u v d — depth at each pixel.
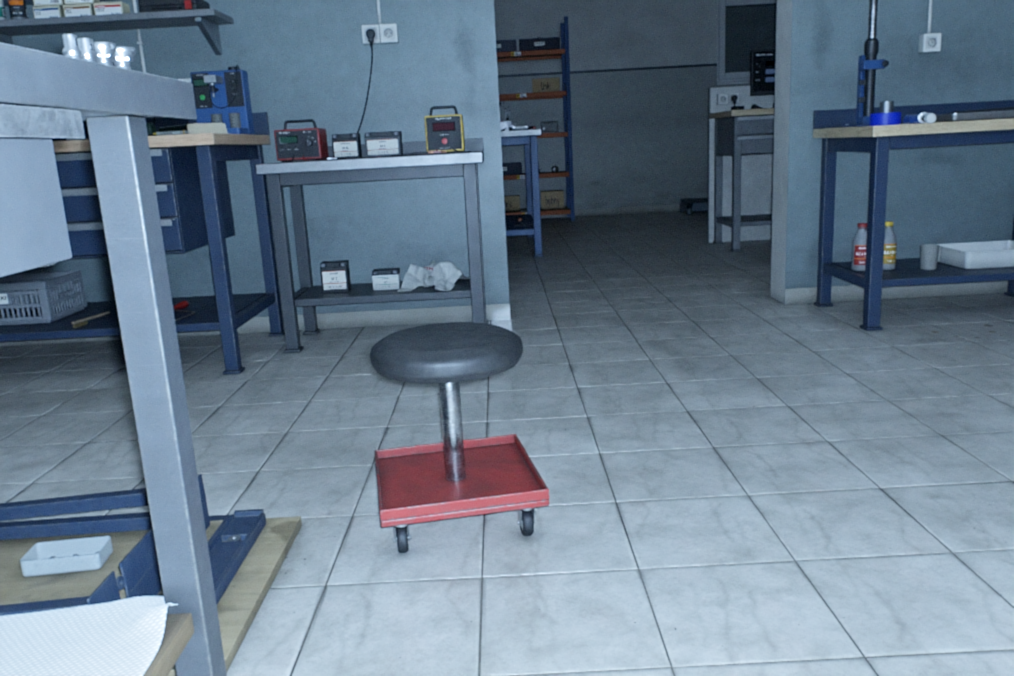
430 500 1.667
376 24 3.544
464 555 1.639
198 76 3.404
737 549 1.605
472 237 3.318
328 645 1.363
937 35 3.531
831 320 3.469
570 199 8.355
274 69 3.582
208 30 3.392
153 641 1.010
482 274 3.696
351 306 3.823
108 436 2.479
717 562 1.561
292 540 1.724
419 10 3.532
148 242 0.983
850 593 1.433
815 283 3.819
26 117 0.638
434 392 2.748
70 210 2.984
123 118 0.946
